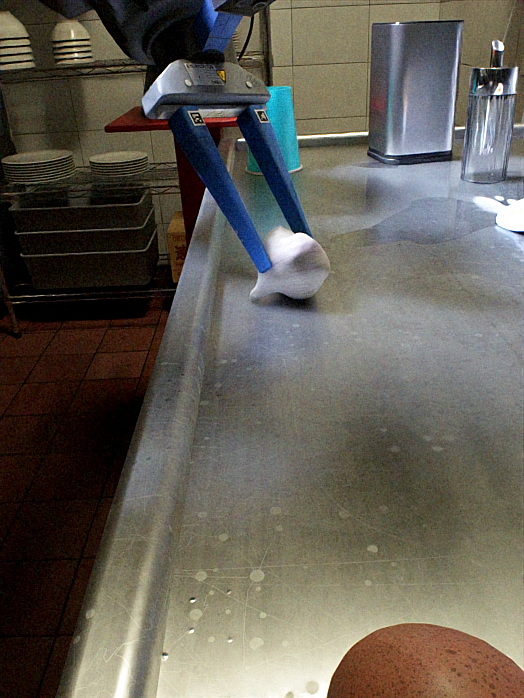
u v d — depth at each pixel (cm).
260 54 206.1
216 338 43.5
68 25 211.5
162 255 273.8
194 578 24.5
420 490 28.4
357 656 15.8
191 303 44.3
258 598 23.4
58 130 250.4
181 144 46.5
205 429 33.5
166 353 37.5
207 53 47.8
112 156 237.5
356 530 26.3
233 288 51.8
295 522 26.9
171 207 266.9
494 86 73.1
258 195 79.8
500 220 63.2
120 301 273.6
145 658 19.7
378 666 15.0
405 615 22.5
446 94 88.1
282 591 23.7
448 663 14.4
